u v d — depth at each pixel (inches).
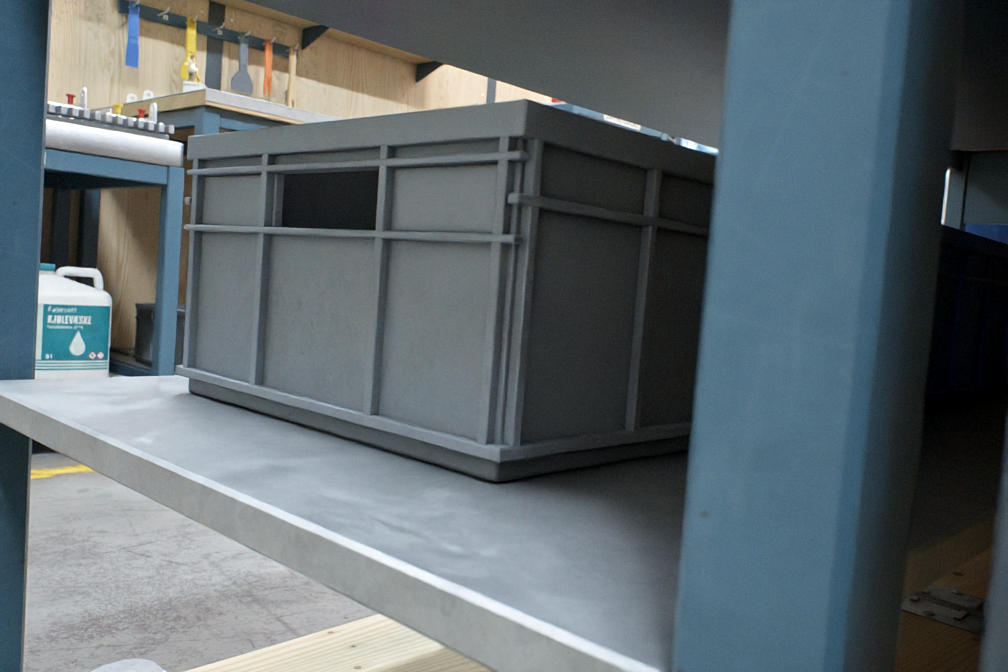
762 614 7.55
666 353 19.04
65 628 44.38
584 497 15.00
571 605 9.94
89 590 49.58
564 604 9.95
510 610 9.70
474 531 12.51
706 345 7.94
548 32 28.91
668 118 41.72
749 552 7.64
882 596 7.73
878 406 7.21
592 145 16.11
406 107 141.40
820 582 7.20
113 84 107.94
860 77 7.02
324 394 18.98
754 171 7.64
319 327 19.13
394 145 17.14
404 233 16.84
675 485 16.49
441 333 16.44
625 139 16.82
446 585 10.38
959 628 34.24
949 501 16.91
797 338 7.36
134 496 69.33
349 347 18.39
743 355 7.69
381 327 17.55
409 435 16.68
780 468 7.45
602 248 17.02
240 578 53.33
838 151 7.14
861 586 7.33
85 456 17.55
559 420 16.57
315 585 53.10
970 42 26.51
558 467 16.68
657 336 18.72
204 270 22.60
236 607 48.85
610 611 9.85
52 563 53.31
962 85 31.60
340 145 18.26
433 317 16.60
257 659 27.36
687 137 46.44
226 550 58.23
